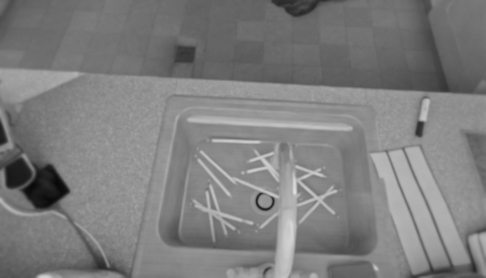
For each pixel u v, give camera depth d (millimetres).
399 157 776
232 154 950
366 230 748
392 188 740
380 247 679
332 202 894
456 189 747
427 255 674
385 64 2065
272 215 871
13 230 670
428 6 2278
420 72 2045
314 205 882
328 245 840
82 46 2043
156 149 764
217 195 891
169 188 759
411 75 2032
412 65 2070
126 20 2161
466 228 706
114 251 658
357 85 1980
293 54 2076
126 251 659
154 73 1965
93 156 752
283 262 361
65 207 696
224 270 647
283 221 354
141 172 739
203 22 2178
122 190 717
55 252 653
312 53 2086
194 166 928
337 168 942
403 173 758
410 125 823
